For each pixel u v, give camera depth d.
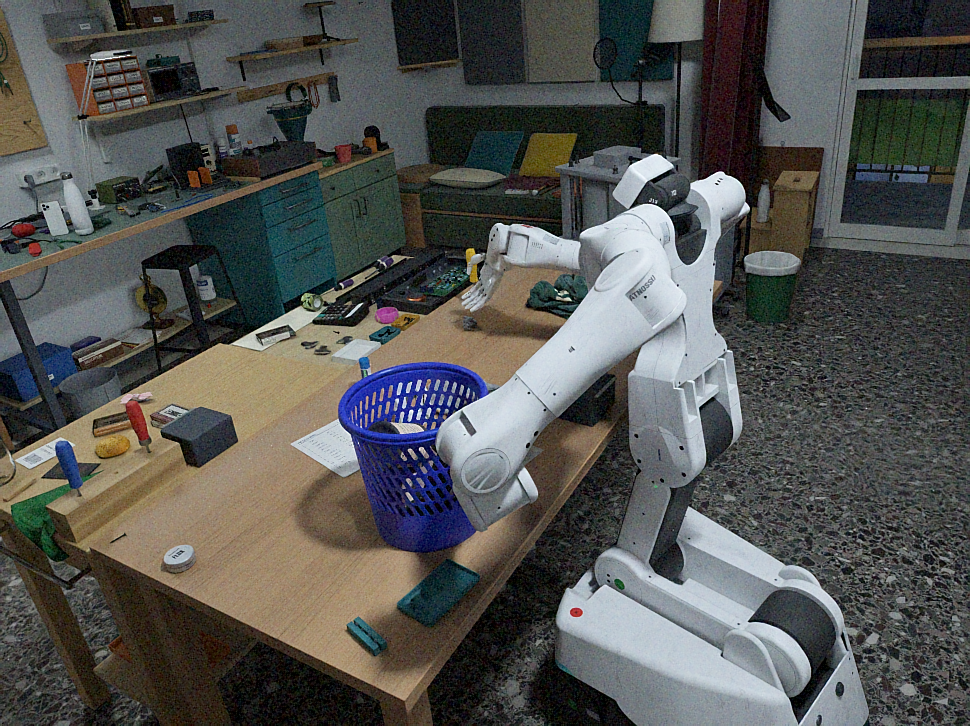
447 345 2.079
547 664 2.027
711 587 1.761
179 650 1.534
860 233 4.707
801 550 2.323
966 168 4.262
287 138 4.361
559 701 1.839
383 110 5.447
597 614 1.678
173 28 3.663
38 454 1.785
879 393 3.093
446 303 2.356
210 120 4.150
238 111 4.341
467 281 2.533
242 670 2.103
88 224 3.049
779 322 3.776
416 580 1.262
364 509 1.449
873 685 1.874
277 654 2.144
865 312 3.788
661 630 1.621
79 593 2.450
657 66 4.824
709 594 1.751
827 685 1.549
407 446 1.201
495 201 4.922
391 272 2.663
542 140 5.267
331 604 1.229
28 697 2.084
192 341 4.253
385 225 5.045
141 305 3.913
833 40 4.304
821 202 4.720
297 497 1.505
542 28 5.107
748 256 3.811
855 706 1.631
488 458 0.915
